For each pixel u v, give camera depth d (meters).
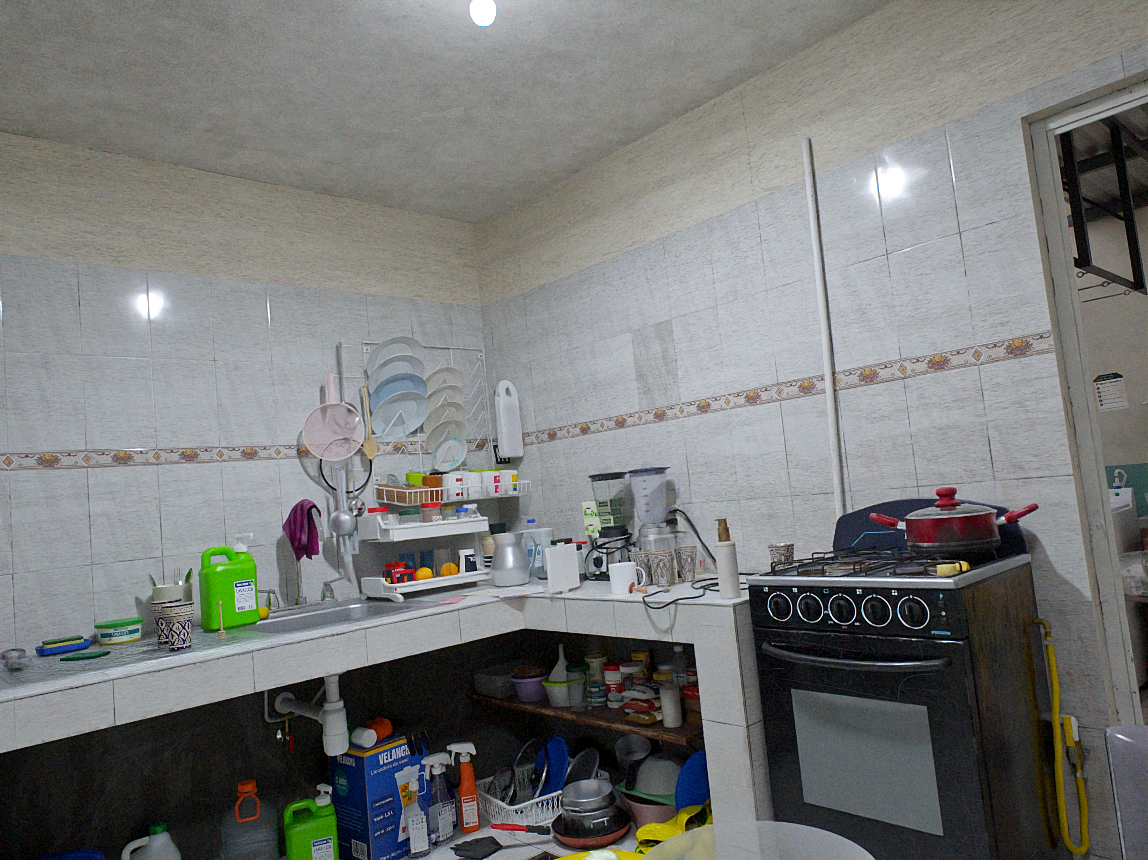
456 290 3.502
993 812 1.623
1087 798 1.895
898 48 2.201
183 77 2.238
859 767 1.980
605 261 3.058
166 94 2.316
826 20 2.268
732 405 2.632
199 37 2.064
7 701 1.680
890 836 1.746
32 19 1.930
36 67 2.125
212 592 2.405
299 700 2.817
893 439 2.230
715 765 2.045
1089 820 1.893
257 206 2.940
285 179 2.967
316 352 3.024
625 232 2.977
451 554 3.315
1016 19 1.980
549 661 3.343
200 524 2.669
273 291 2.941
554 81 2.456
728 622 2.007
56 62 2.111
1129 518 4.057
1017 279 1.988
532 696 3.150
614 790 3.018
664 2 2.109
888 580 1.736
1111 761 1.407
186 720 2.566
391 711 3.046
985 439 2.051
